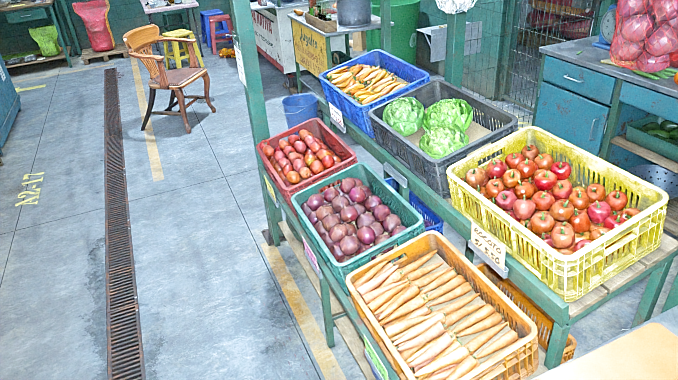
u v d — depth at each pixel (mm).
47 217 3237
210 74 5735
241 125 4363
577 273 1160
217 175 3590
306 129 2524
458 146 1619
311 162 2180
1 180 3747
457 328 1381
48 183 3653
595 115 2721
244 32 2239
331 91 2357
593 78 2668
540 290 1232
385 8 2447
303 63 4337
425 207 2472
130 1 6951
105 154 4028
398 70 2347
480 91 4625
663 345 1147
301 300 2423
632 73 2481
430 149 1662
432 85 2032
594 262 1171
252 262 2702
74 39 6819
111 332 2317
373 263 1584
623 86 2507
